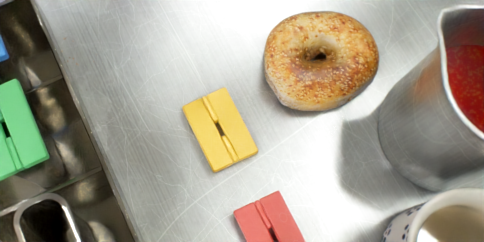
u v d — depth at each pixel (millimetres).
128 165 504
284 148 496
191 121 494
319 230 476
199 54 525
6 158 398
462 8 374
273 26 526
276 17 528
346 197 481
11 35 538
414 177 460
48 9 551
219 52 524
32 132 402
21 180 505
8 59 454
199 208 489
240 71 518
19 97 409
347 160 489
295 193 485
